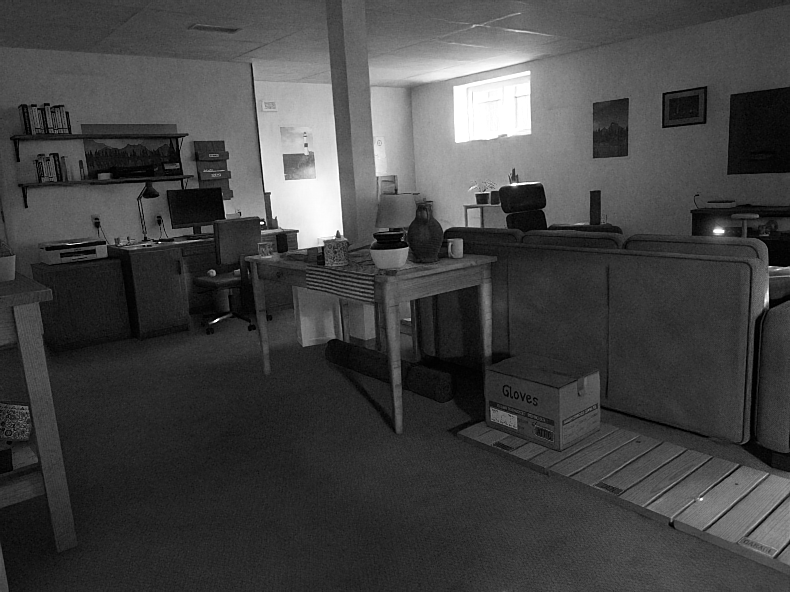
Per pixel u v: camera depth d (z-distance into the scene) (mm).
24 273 4945
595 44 6088
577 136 6546
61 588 1906
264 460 2694
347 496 2347
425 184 8501
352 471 2544
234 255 4929
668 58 5680
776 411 2286
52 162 4813
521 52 6273
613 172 6293
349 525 2152
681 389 2546
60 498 2076
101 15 4026
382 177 8099
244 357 4300
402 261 2890
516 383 2629
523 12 4637
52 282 4614
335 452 2729
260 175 6143
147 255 4873
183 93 5581
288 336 4802
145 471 2659
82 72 5050
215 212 5681
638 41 5870
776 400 2280
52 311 4635
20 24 4119
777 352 2250
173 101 5533
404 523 2143
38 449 2020
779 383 2262
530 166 7082
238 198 6023
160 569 1970
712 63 5395
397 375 2829
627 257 2655
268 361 3875
